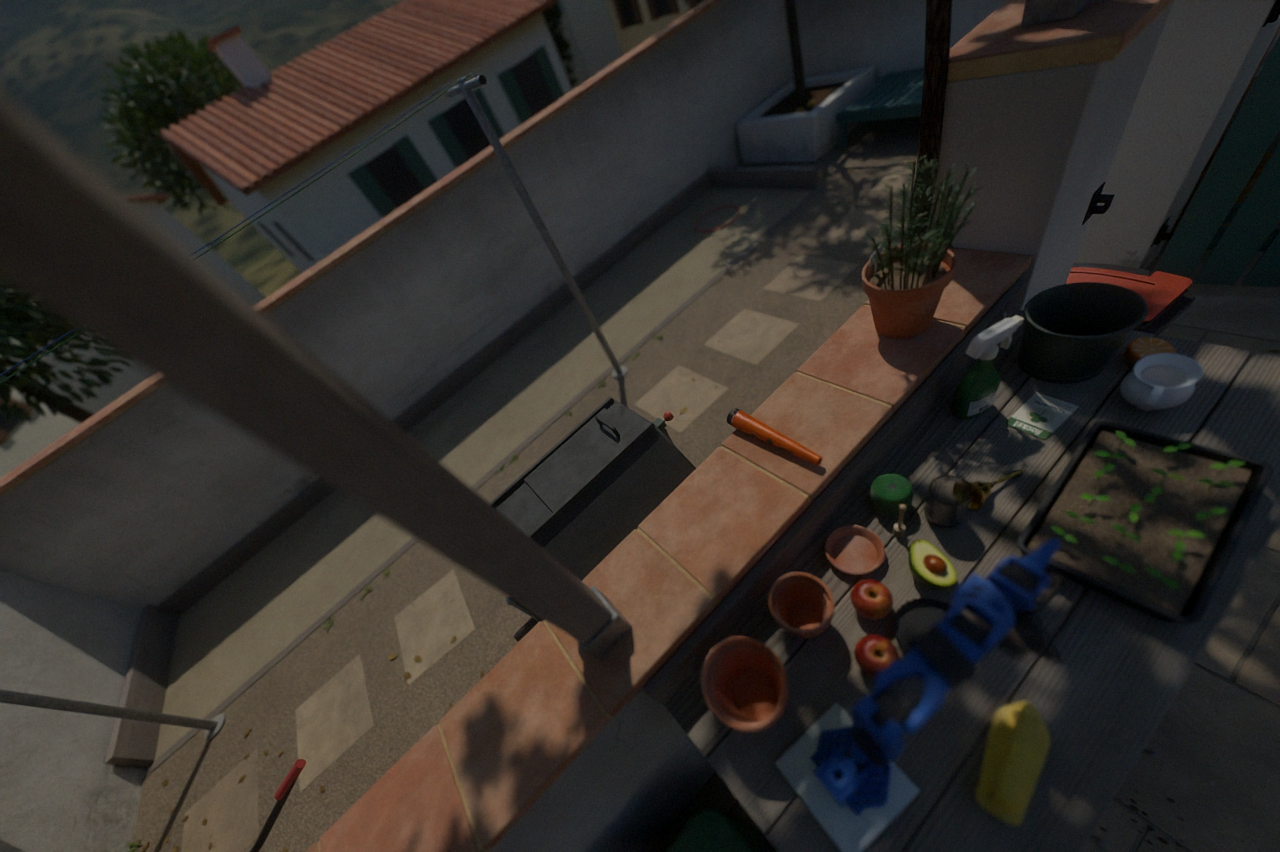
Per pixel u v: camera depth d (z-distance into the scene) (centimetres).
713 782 143.6
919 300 90.5
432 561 257.1
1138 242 183.4
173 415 274.2
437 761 80.5
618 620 78.0
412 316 329.9
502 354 381.4
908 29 348.6
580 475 121.0
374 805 79.9
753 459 95.3
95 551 280.5
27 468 246.0
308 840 182.5
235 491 311.6
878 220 298.1
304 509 340.6
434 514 47.3
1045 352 91.2
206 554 318.0
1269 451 73.9
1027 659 69.3
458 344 359.2
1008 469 87.7
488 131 193.7
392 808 78.3
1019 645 70.6
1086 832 56.8
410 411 355.9
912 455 97.0
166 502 291.1
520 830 78.5
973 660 51.3
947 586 76.5
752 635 86.6
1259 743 107.9
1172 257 177.3
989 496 86.0
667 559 88.3
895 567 84.5
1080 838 56.7
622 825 111.9
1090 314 93.9
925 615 77.7
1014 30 86.5
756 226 354.3
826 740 70.0
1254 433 76.2
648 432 122.9
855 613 82.2
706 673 74.9
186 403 275.3
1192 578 64.9
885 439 93.0
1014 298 103.2
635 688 76.4
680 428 247.7
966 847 59.8
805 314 267.4
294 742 215.2
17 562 261.5
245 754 221.9
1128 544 70.1
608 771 90.8
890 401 91.4
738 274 322.0
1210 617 64.5
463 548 51.6
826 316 259.4
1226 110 153.0
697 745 78.7
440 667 210.2
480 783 75.3
